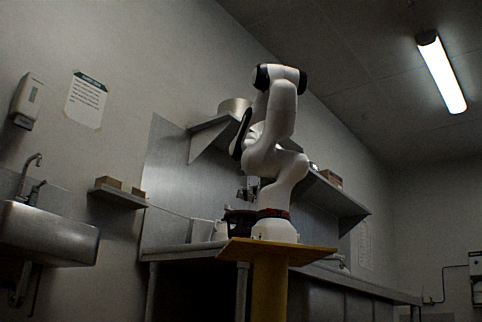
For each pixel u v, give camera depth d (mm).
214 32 2823
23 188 1500
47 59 1742
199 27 2695
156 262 1889
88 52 1933
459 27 2906
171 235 2100
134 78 2148
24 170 1489
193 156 2333
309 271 1836
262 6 2930
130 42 2170
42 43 1733
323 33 3147
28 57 1667
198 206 2351
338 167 4091
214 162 2544
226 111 2210
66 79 1807
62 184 1698
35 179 1548
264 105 1645
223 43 2885
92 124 1880
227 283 2422
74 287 1644
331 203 3446
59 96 1762
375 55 3330
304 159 1465
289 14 2986
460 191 4833
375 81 3663
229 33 2974
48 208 1569
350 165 4369
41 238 1230
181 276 2142
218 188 2525
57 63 1781
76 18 1906
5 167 1457
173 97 2364
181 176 2289
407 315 4701
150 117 2190
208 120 2282
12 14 1632
